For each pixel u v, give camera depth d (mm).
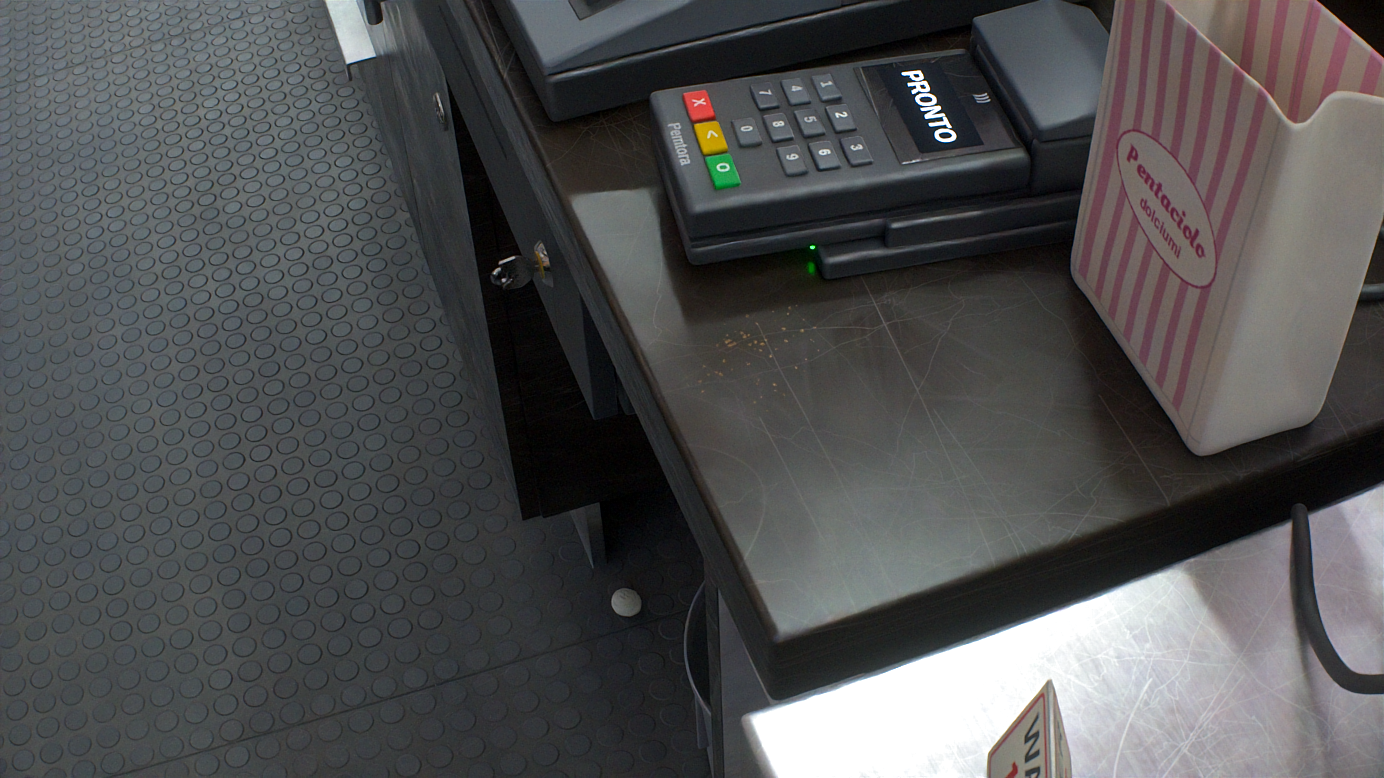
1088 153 603
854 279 617
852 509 541
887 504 542
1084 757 471
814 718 486
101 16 2344
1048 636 502
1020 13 636
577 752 1453
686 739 1459
